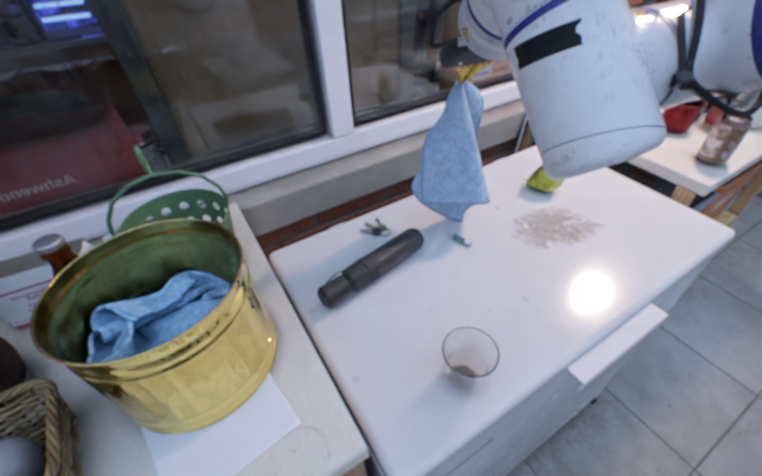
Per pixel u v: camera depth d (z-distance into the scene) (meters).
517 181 0.955
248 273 0.466
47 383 0.429
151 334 0.494
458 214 0.851
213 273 0.564
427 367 0.580
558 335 0.617
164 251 0.517
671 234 0.793
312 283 0.715
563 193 0.911
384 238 0.806
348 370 0.580
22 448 0.394
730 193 1.297
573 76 0.292
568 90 0.296
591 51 0.284
